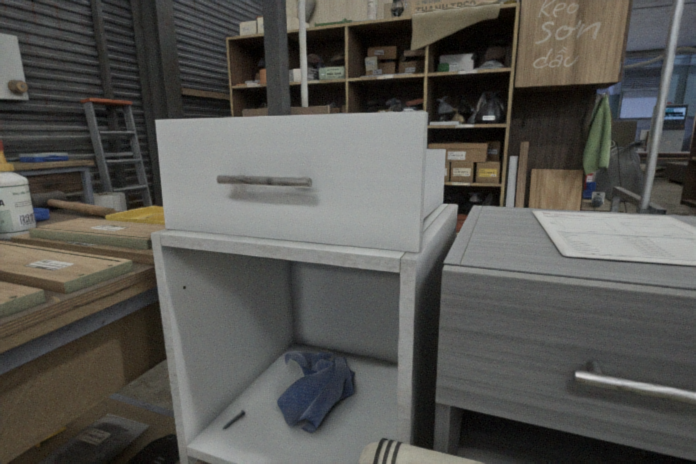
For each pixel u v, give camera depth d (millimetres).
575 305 393
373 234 505
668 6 11024
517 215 706
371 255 482
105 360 689
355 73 2881
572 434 709
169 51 4033
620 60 2334
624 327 382
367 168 491
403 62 2880
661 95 1869
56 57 3428
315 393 767
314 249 510
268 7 901
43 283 573
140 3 4015
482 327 432
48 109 3346
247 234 575
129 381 739
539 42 2449
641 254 472
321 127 502
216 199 583
